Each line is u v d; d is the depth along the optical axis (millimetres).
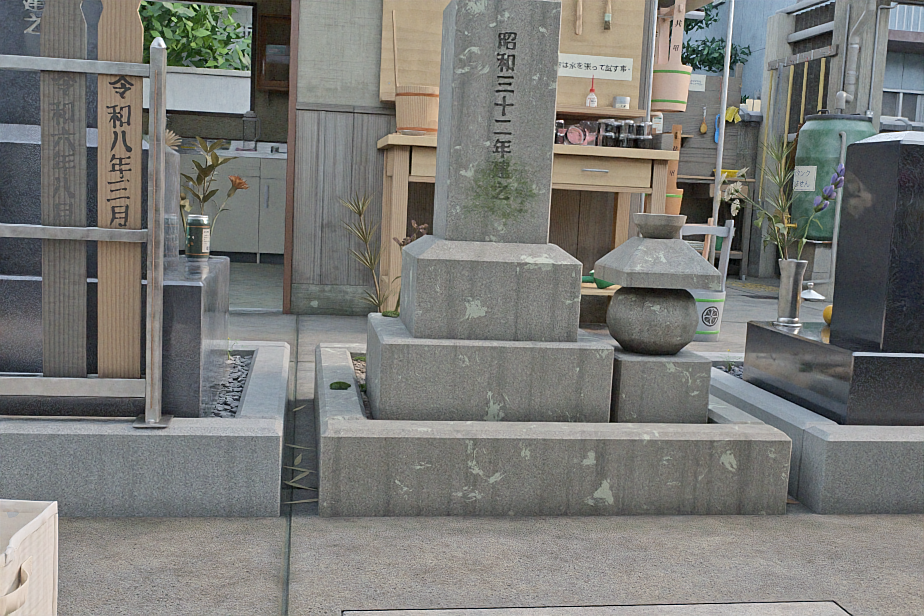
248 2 7456
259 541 1646
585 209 4673
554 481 1845
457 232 1966
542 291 1957
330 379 2225
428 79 4448
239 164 7060
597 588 1518
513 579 1538
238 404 2061
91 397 1719
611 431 1863
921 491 1968
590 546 1700
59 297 1710
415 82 4441
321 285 4524
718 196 2441
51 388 1707
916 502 1969
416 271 1916
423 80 4445
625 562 1633
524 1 1931
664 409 2032
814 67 7732
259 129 7348
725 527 1834
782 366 2325
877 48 6802
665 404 2031
